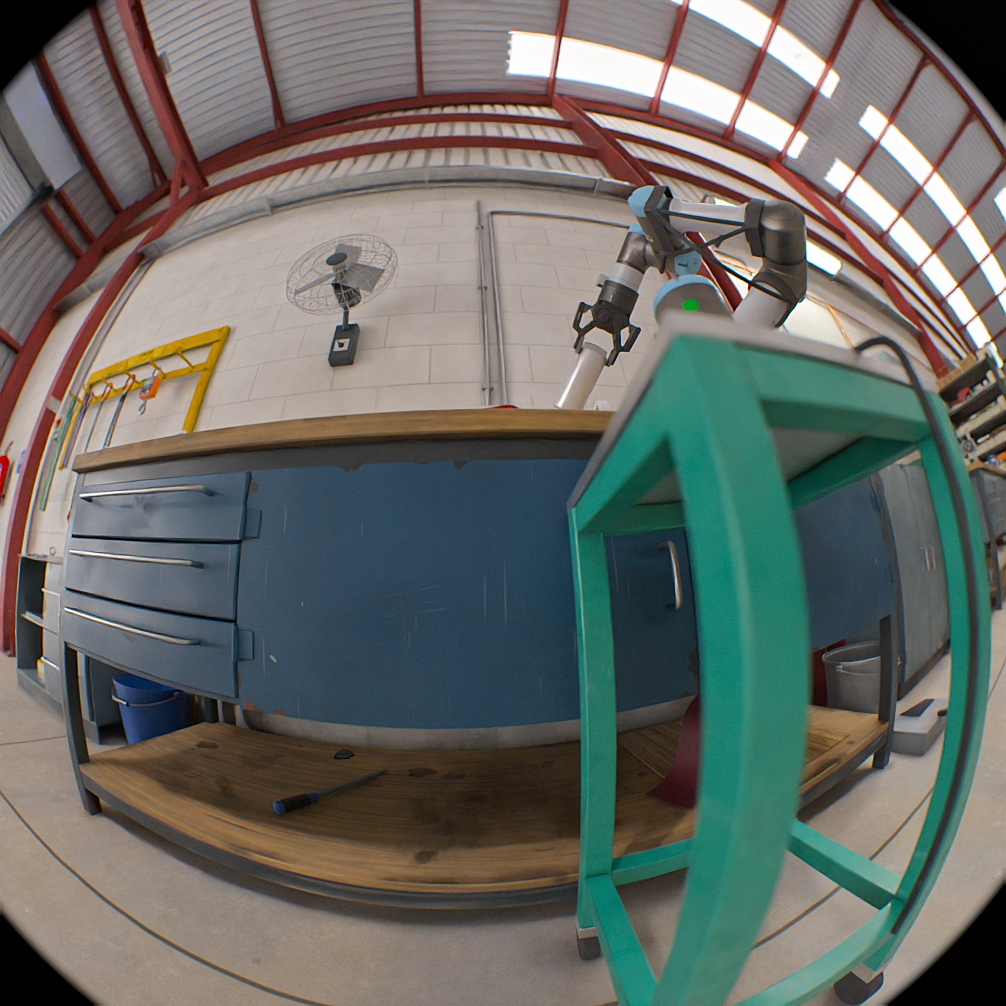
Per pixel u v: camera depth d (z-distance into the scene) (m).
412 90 2.640
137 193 2.021
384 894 0.299
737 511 0.113
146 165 1.799
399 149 2.154
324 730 0.915
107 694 0.622
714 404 0.126
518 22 1.736
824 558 0.478
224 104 1.733
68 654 0.349
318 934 0.230
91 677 0.574
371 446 0.505
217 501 0.452
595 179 1.748
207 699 0.830
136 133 1.223
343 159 2.200
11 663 0.545
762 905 0.056
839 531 0.496
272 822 0.403
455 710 0.394
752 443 0.121
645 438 0.193
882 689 0.429
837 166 3.097
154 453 0.464
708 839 0.090
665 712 0.981
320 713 0.379
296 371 1.299
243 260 1.566
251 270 1.527
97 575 0.391
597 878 0.262
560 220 1.735
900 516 0.747
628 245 0.537
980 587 0.083
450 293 1.460
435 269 1.515
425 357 1.336
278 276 1.499
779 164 3.509
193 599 0.405
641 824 0.429
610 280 0.578
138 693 0.631
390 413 0.502
